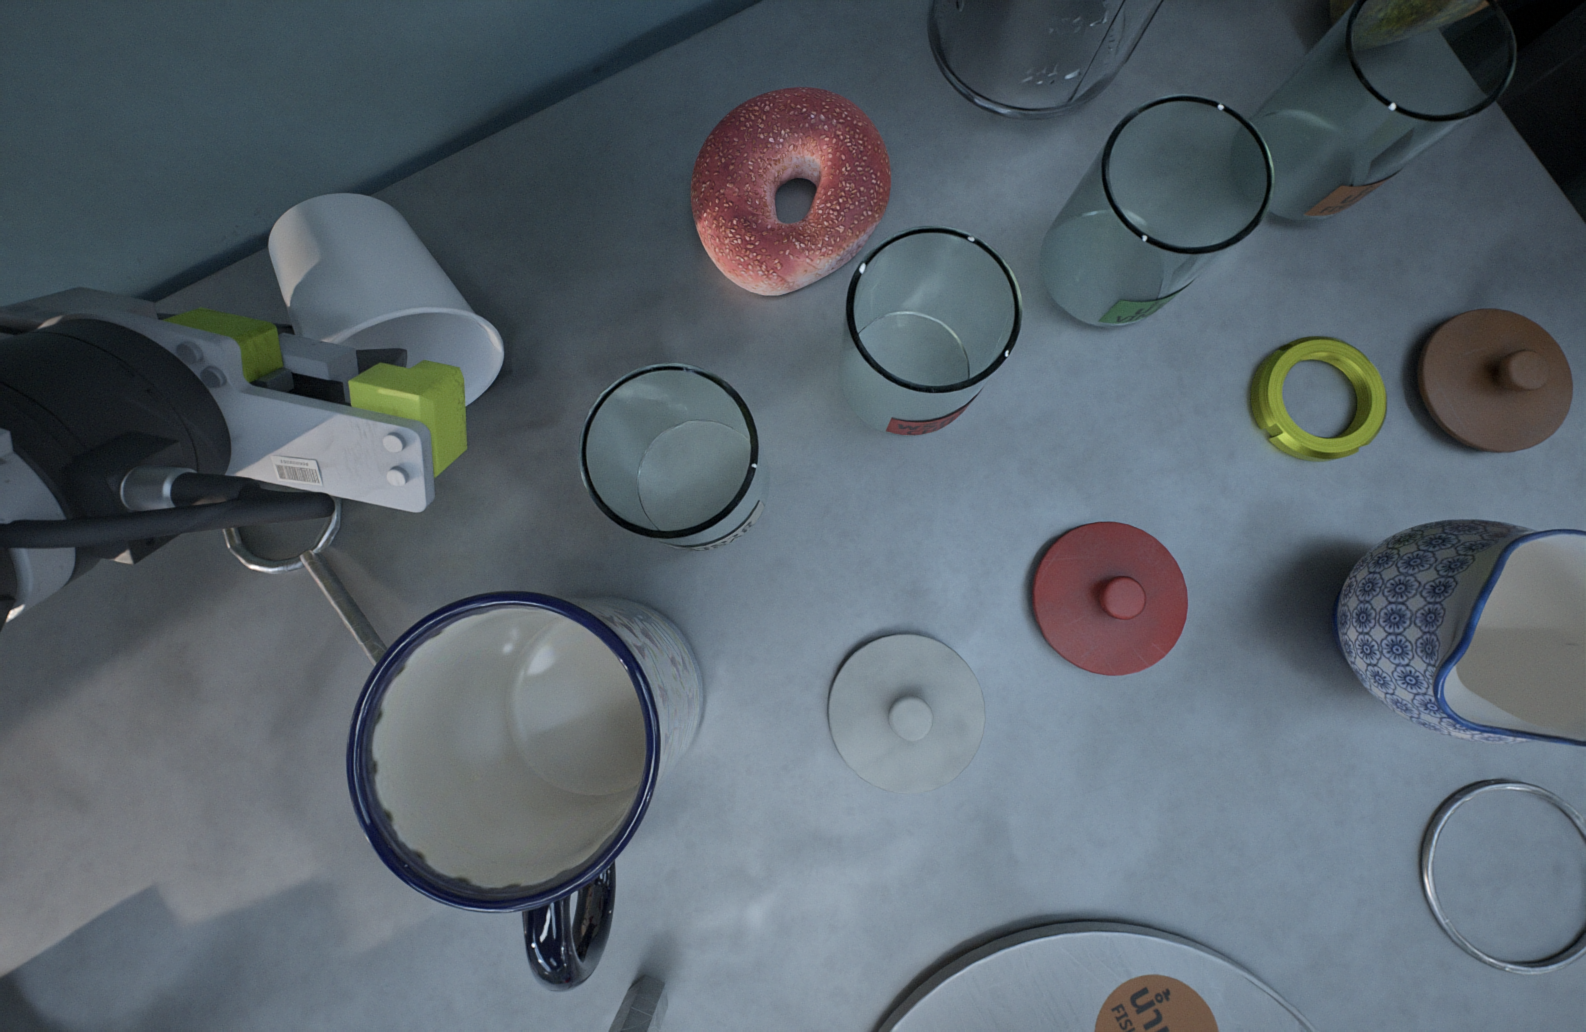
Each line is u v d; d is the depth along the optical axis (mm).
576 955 227
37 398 165
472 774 263
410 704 231
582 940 250
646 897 307
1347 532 324
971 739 305
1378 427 321
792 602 322
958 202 345
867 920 305
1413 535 280
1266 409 324
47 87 260
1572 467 327
